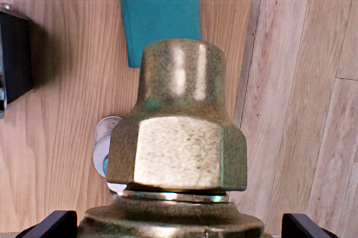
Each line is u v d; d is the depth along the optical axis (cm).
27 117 34.2
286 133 131.4
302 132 133.3
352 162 144.0
